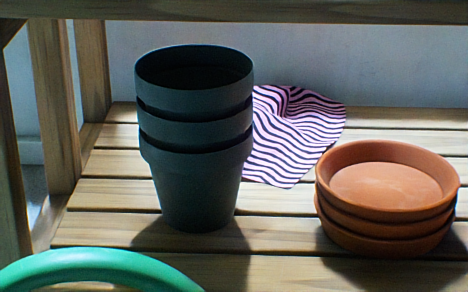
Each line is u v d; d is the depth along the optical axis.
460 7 0.643
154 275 0.554
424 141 1.059
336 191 0.865
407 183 0.880
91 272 0.544
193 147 0.808
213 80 0.883
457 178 0.847
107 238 0.867
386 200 0.849
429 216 0.813
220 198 0.852
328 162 0.893
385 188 0.871
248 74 0.803
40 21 0.882
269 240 0.863
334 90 1.207
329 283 0.799
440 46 1.167
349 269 0.819
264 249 0.850
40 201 1.177
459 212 0.911
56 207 0.958
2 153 0.721
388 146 0.920
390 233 0.810
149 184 0.965
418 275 0.810
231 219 0.894
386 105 1.214
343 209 0.823
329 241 0.862
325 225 0.854
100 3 0.656
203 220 0.862
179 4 0.653
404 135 1.074
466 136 1.071
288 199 0.935
